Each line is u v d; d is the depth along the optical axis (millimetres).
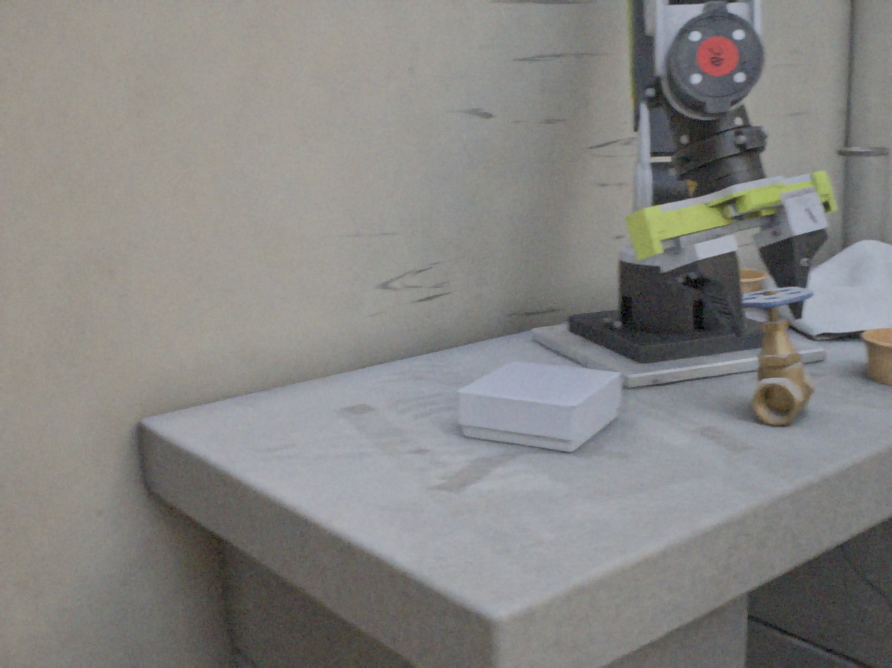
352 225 924
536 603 511
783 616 1280
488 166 1011
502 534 585
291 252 890
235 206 850
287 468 700
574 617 529
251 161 853
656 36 726
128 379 816
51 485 791
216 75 822
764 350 756
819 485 658
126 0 768
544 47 1032
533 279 1072
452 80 967
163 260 819
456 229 998
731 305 735
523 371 783
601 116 1096
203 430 785
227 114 833
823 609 1232
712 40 684
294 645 805
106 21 761
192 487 754
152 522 848
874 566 1169
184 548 870
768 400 763
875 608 1177
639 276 923
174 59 798
